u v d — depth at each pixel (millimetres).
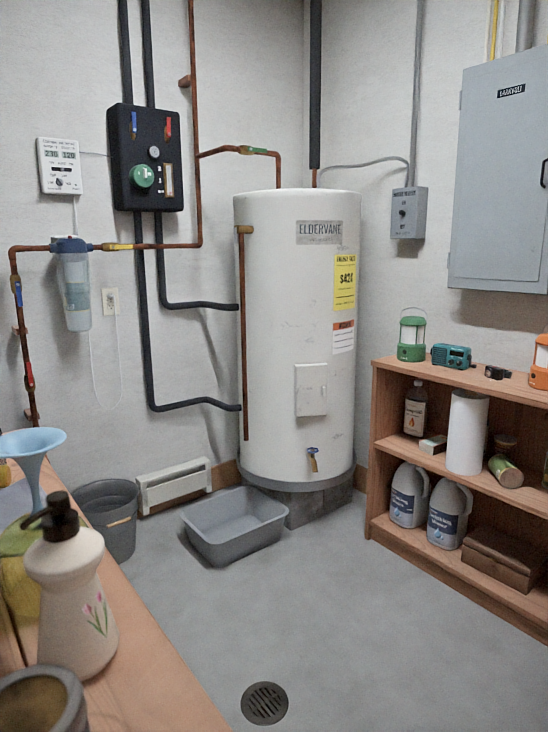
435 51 1747
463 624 1568
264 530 1942
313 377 1906
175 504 2313
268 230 1817
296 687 1351
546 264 1468
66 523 401
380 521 1993
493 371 1555
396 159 1904
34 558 397
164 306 2054
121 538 1857
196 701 404
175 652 455
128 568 1865
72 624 408
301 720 1254
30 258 1737
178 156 1882
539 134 1421
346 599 1691
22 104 1627
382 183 2037
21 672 325
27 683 319
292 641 1512
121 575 563
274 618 1607
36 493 508
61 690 314
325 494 2198
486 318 1759
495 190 1555
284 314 1876
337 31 2096
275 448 2032
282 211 1780
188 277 2142
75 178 1740
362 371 2306
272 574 1825
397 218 1923
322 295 1864
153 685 420
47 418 1884
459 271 1705
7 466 767
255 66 2140
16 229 1691
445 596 1697
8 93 1595
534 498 1474
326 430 2018
